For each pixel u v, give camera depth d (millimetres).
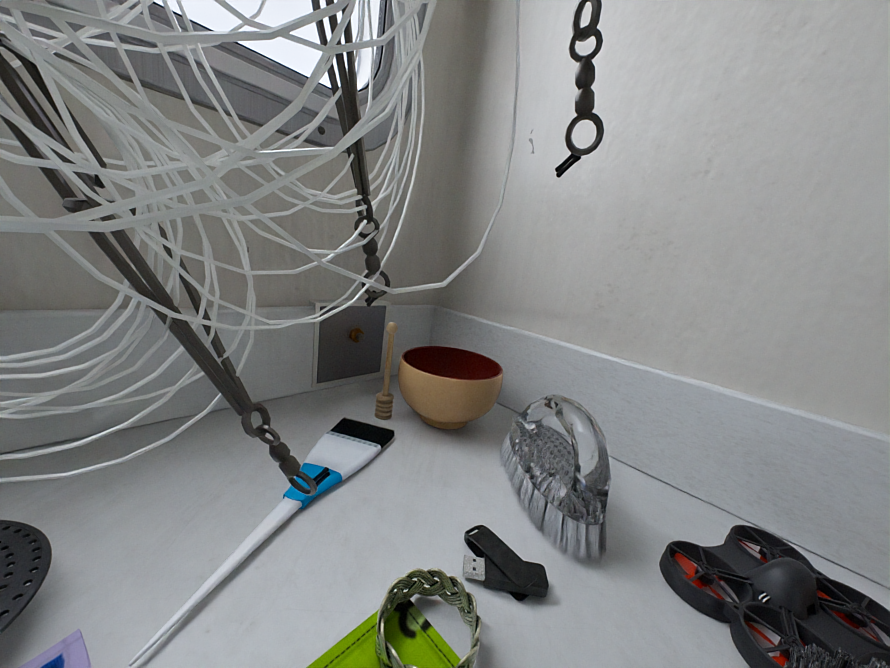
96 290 265
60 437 262
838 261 247
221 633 155
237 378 132
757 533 258
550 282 405
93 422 274
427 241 502
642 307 339
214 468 260
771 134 265
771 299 273
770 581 201
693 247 306
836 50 238
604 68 344
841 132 240
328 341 406
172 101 267
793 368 268
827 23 240
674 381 313
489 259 463
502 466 317
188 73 267
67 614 153
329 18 118
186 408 320
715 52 284
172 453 270
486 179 456
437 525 237
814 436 253
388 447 321
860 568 241
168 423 309
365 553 207
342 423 338
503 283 451
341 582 187
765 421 271
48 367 247
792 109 256
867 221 236
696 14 290
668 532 261
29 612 152
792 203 260
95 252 259
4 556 155
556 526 229
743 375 290
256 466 270
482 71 445
